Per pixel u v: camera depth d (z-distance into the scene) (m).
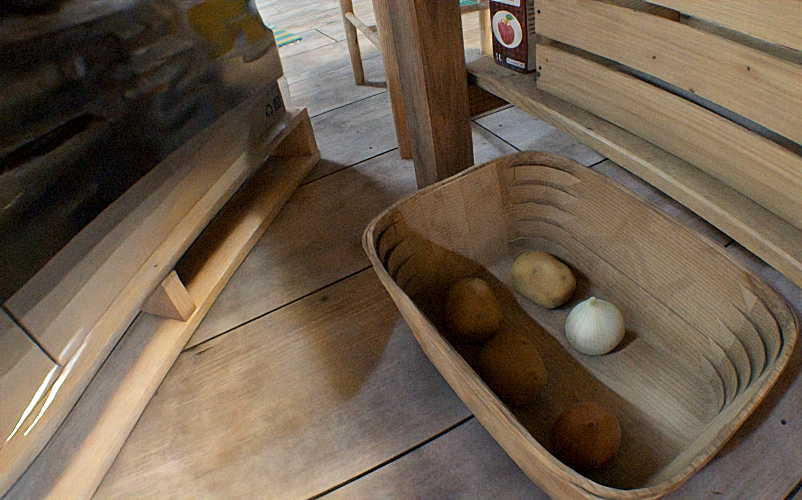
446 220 0.593
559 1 0.465
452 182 0.576
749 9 0.289
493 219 0.631
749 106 0.329
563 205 0.617
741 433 0.426
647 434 0.447
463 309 0.548
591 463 0.404
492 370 0.491
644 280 0.531
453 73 0.603
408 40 0.568
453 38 0.574
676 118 0.405
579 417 0.421
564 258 0.646
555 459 0.305
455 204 0.590
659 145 0.439
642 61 0.410
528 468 0.405
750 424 0.431
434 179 0.688
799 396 0.440
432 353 0.492
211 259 0.728
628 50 0.418
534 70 0.606
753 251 0.341
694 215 0.700
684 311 0.489
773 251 0.322
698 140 0.393
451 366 0.388
